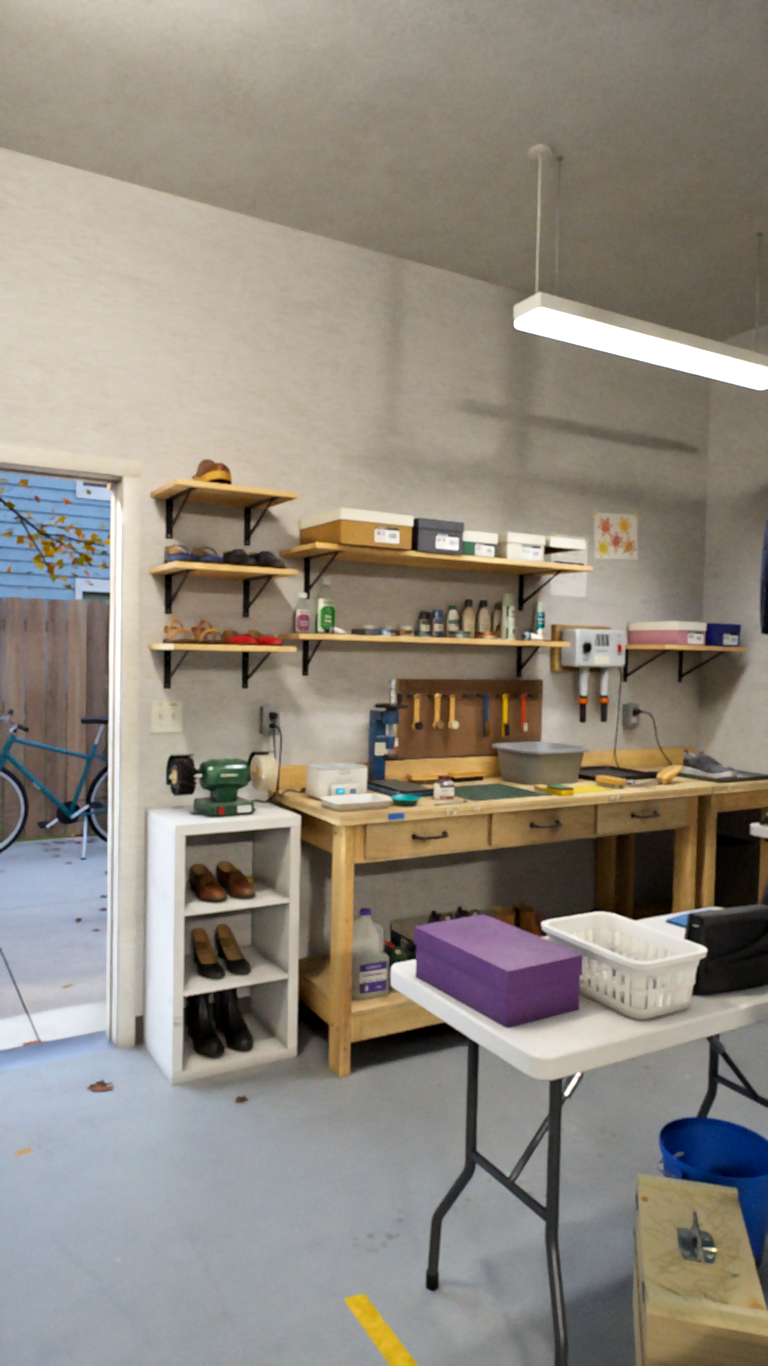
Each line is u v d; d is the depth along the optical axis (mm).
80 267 3042
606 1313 1952
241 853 3415
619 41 2349
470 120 2708
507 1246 2168
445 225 3370
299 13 2270
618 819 3582
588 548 4215
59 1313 1919
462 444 3840
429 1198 2353
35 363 2984
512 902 4075
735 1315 1546
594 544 4232
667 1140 2248
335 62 2455
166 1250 2128
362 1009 3045
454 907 3916
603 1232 2228
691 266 3677
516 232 3414
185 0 2233
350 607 3604
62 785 6690
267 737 3449
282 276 3403
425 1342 1859
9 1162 2479
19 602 6491
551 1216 1717
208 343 3272
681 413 4481
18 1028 3355
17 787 5980
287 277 3414
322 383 3503
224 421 3314
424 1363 1804
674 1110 2841
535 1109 2829
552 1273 1696
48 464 3006
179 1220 2241
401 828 3079
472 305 3836
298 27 2321
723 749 4504
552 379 4068
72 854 6222
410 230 3415
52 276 2999
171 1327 1886
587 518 4204
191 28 2333
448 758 3843
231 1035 3158
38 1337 1851
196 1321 1904
